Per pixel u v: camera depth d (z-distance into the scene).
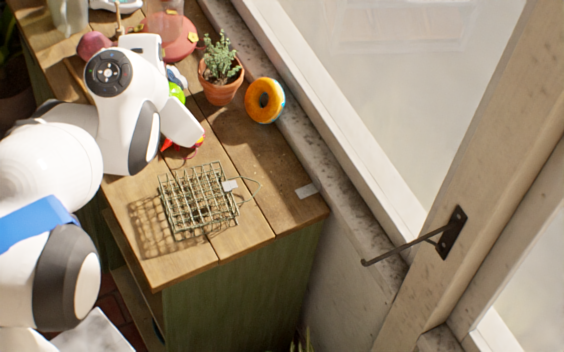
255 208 1.736
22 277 0.828
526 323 1.424
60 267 0.831
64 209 0.878
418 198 1.605
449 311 1.561
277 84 1.818
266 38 1.881
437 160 1.489
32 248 0.840
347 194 1.738
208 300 1.840
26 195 0.882
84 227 2.414
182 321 1.862
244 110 1.867
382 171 1.700
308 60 1.822
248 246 1.688
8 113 2.642
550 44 0.975
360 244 1.685
